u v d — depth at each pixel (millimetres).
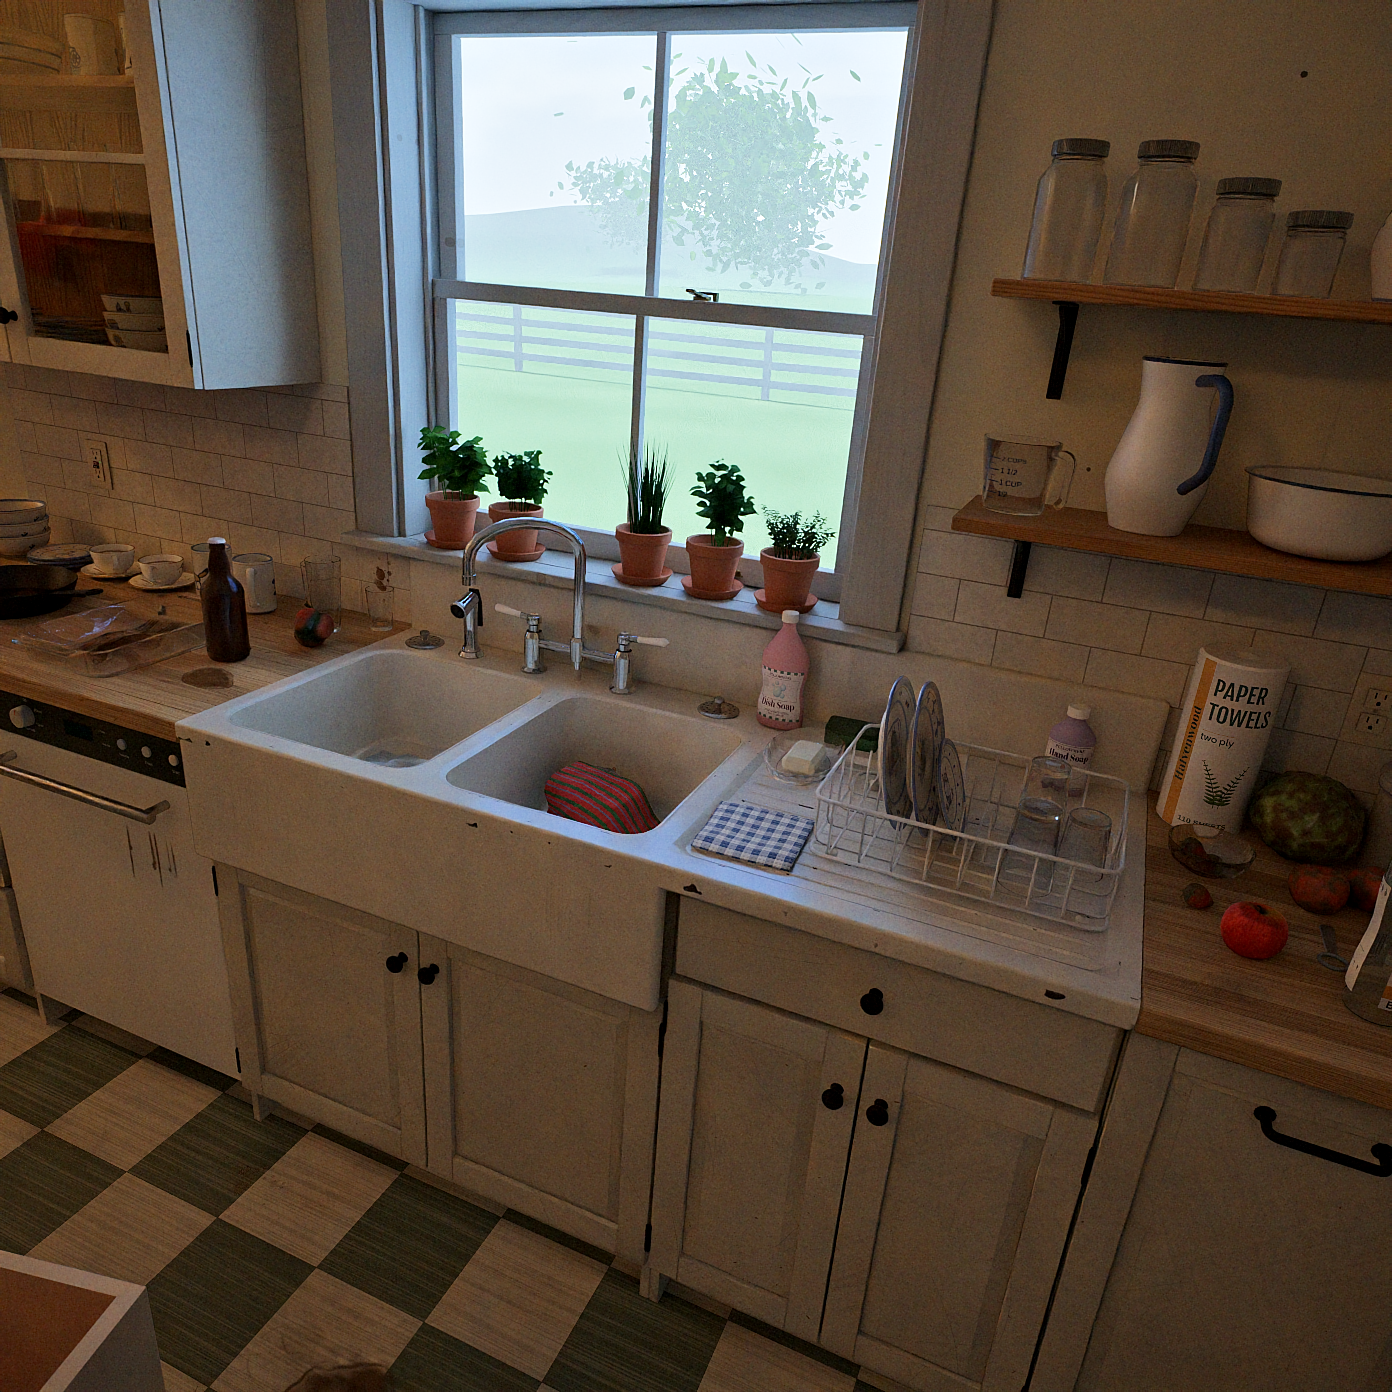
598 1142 1663
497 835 1473
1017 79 1461
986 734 1760
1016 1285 1414
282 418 2182
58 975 2162
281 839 1665
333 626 2064
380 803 1547
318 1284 1749
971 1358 1497
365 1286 1752
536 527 1827
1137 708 1645
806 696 1873
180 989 2000
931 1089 1363
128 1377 796
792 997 1405
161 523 2431
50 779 1858
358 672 2015
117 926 2015
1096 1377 1417
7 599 2038
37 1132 2005
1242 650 1535
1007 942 1277
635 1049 1556
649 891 1395
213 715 1714
